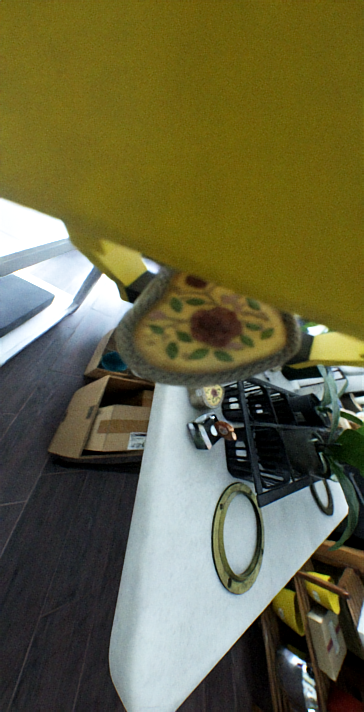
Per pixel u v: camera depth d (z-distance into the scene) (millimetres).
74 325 982
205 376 64
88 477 705
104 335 1077
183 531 208
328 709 598
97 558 615
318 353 75
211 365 65
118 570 634
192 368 64
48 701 444
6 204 236
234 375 65
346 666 1007
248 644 783
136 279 79
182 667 155
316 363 77
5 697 415
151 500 206
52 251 285
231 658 721
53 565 549
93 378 908
